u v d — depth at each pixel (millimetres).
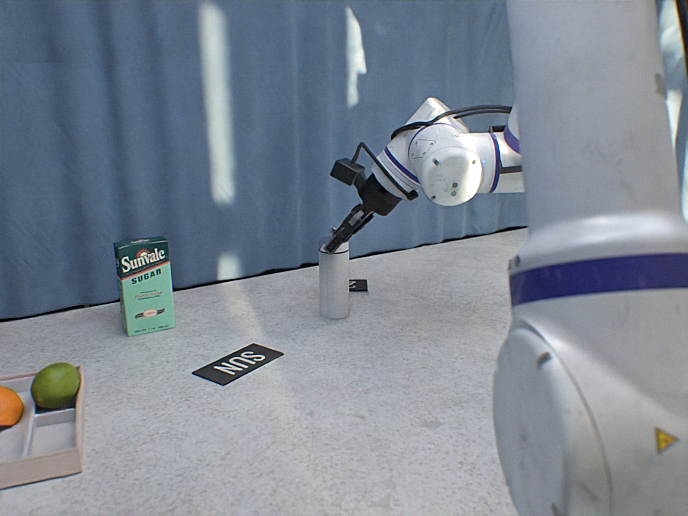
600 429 439
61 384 930
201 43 1400
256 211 1556
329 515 747
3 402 905
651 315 456
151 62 1359
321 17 1514
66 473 821
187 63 1391
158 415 961
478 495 779
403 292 1460
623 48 511
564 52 521
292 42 1501
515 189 1093
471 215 1921
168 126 1399
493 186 1079
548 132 524
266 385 1045
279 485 800
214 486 799
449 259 1701
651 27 527
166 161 1418
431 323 1287
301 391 1025
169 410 974
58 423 925
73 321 1313
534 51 541
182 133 1421
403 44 1646
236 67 1445
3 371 1105
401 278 1555
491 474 818
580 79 512
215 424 935
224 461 849
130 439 901
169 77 1375
